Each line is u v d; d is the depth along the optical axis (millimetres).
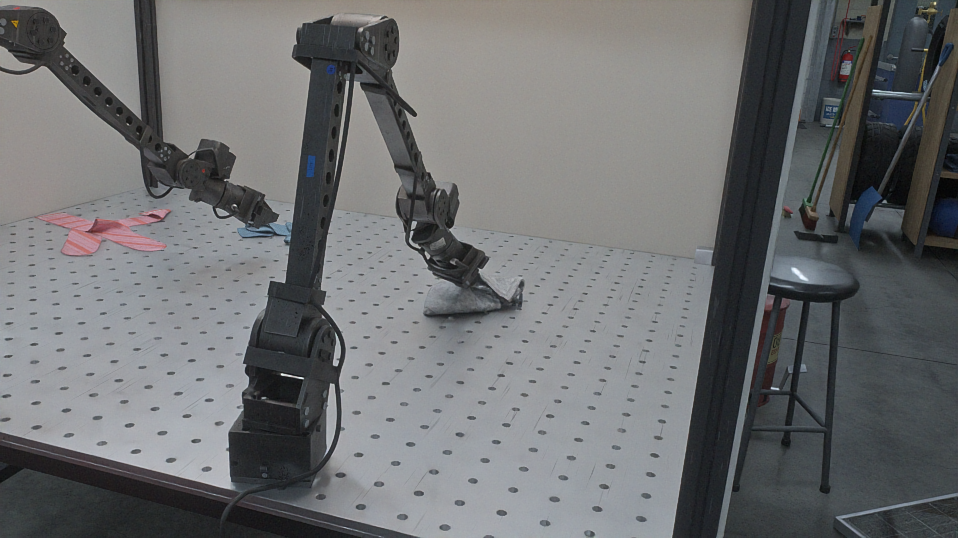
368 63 1040
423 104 2089
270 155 2265
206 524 2162
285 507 935
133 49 2243
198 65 2255
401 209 1383
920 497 2494
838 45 12129
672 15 1851
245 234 1946
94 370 1225
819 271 2395
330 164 979
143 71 2271
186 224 2017
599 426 1151
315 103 965
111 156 2223
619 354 1401
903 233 5529
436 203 1370
